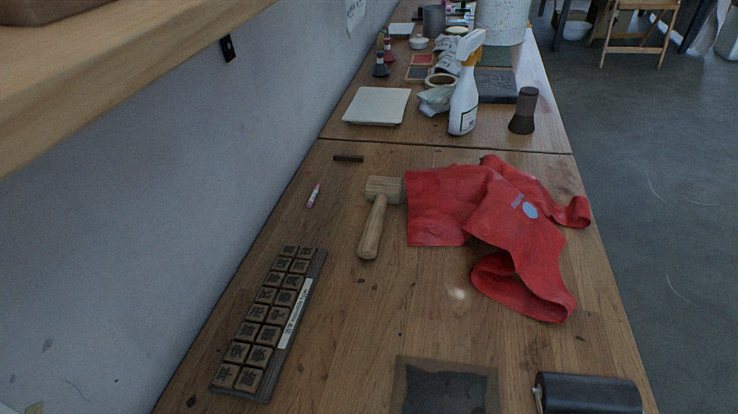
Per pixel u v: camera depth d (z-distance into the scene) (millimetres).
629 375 477
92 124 365
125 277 420
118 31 165
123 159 403
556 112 995
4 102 118
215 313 576
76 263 362
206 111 530
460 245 652
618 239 1722
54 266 342
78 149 353
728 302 1453
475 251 644
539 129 935
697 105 2616
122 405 433
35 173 319
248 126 641
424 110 980
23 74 130
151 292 460
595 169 2125
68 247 353
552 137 904
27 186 314
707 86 2825
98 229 382
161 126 451
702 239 1698
